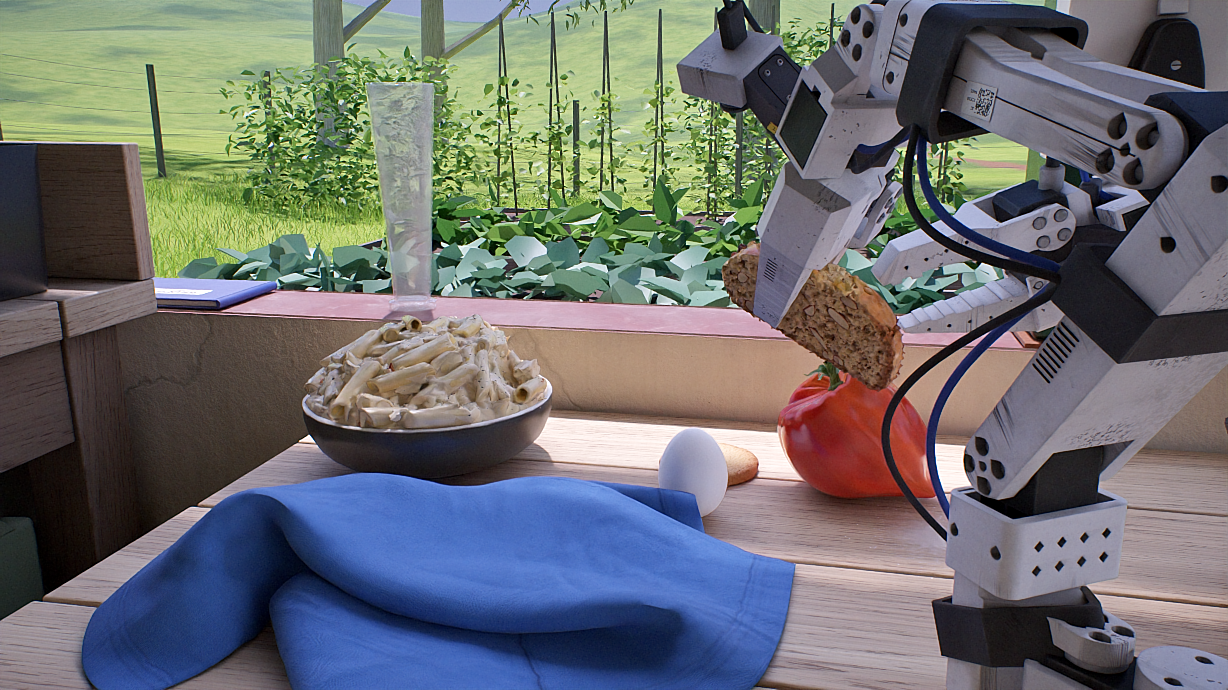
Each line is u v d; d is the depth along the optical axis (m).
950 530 0.352
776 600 0.493
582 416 0.798
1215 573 0.528
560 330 0.810
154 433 0.927
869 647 0.455
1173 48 0.605
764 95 0.422
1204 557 0.547
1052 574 0.334
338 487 0.515
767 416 0.787
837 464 0.592
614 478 0.663
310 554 0.463
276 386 0.885
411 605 0.454
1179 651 0.317
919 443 0.600
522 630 0.445
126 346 0.911
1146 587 0.513
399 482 0.544
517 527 0.526
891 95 0.396
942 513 0.604
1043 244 0.459
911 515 0.601
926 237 0.476
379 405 0.612
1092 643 0.320
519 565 0.492
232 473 0.918
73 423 0.839
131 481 0.905
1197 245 0.253
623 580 0.485
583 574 0.488
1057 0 0.673
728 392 0.790
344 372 0.659
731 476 0.647
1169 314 0.267
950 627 0.361
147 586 0.464
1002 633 0.341
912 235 0.484
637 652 0.442
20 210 0.777
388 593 0.457
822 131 0.392
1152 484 0.651
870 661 0.444
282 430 0.895
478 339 0.664
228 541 0.469
